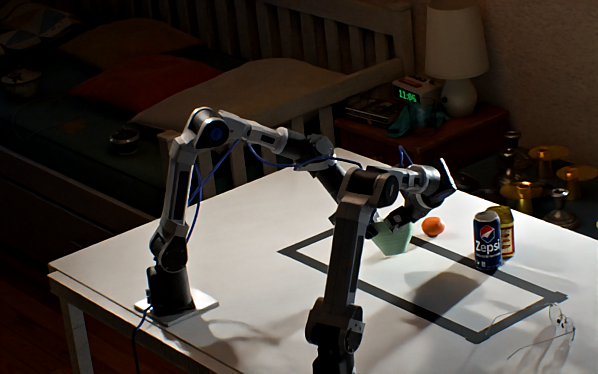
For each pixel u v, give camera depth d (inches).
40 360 189.71
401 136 180.90
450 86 183.48
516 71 184.10
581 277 133.73
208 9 230.15
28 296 206.13
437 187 125.34
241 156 183.28
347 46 207.47
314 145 134.44
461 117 184.61
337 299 117.18
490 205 149.02
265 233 148.08
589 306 128.87
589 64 174.55
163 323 133.20
